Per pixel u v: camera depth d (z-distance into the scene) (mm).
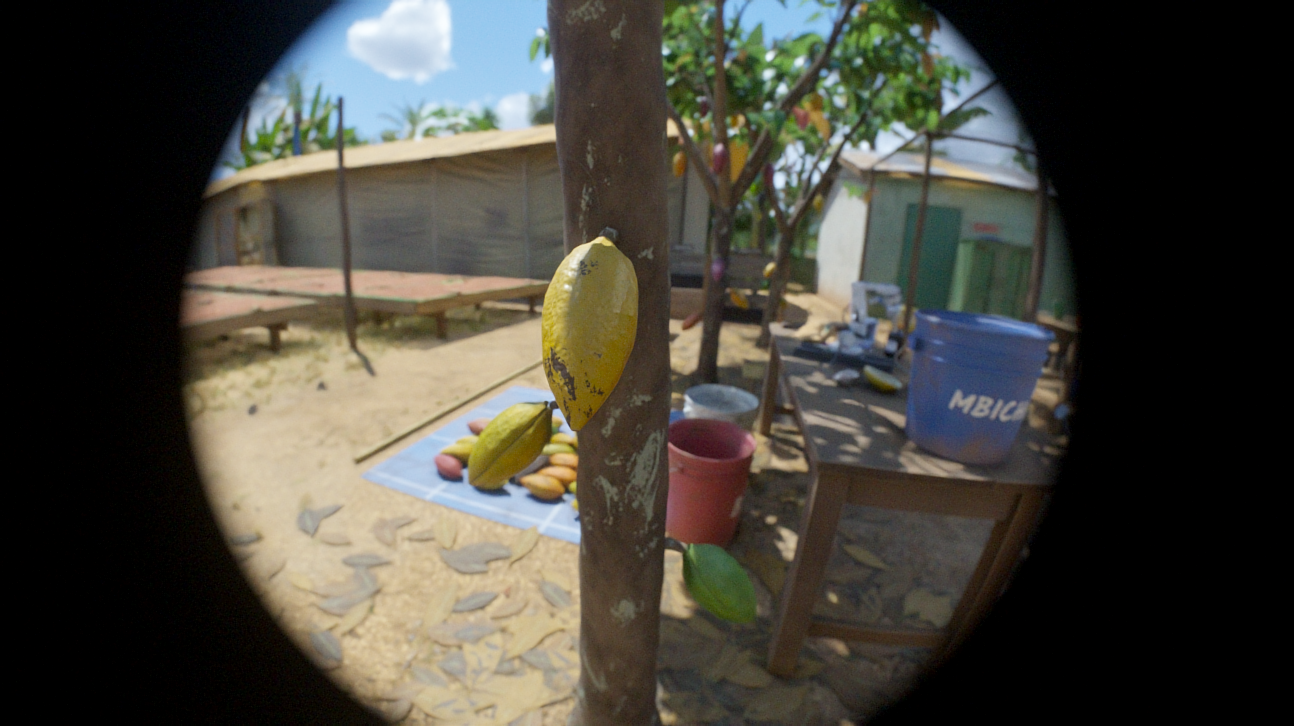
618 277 314
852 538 1332
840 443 753
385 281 5318
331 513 1308
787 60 2800
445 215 7778
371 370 2904
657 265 431
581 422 286
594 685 598
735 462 1180
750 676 847
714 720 740
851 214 7629
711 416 1568
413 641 883
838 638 804
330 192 8565
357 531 1247
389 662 810
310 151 16743
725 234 2623
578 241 422
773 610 1046
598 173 399
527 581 1123
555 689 803
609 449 465
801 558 769
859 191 3701
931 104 2996
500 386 2725
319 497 1394
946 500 681
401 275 6115
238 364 2812
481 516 1398
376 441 1866
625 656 556
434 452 1809
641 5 362
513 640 920
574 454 1781
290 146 19712
